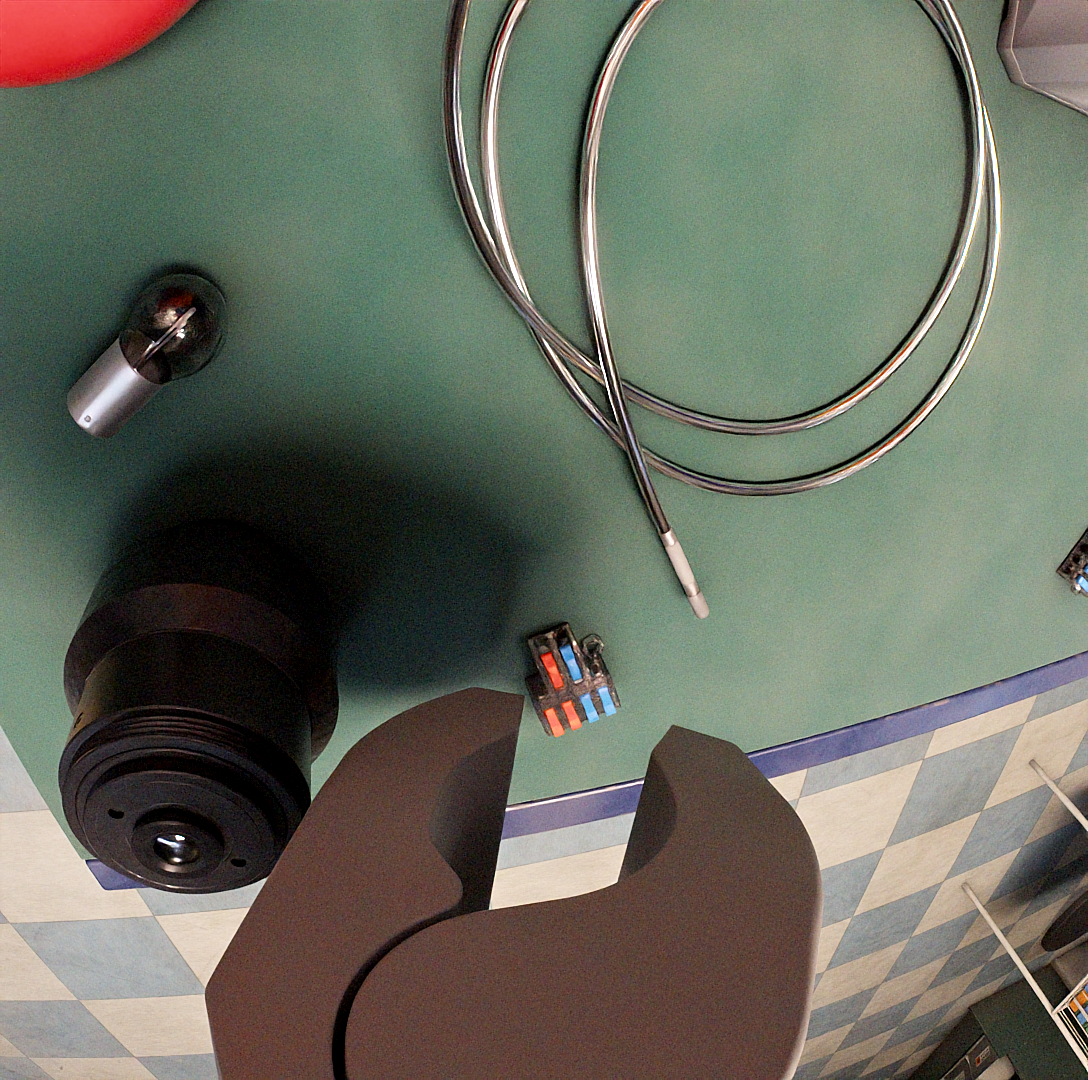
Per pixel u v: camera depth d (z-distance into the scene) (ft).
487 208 0.556
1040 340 0.734
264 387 0.586
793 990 0.256
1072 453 0.833
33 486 0.574
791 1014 0.244
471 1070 0.209
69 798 0.409
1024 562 0.909
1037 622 0.986
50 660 0.659
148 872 0.438
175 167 0.485
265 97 0.476
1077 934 8.022
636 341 0.639
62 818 0.761
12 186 0.455
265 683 0.479
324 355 0.585
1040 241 0.671
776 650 0.867
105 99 0.445
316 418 0.609
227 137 0.484
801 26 0.524
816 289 0.649
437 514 0.679
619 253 0.596
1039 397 0.774
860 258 0.642
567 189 0.561
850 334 0.680
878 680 0.947
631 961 0.266
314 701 0.536
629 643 0.807
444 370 0.614
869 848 5.062
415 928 0.273
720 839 0.353
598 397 0.657
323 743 0.573
